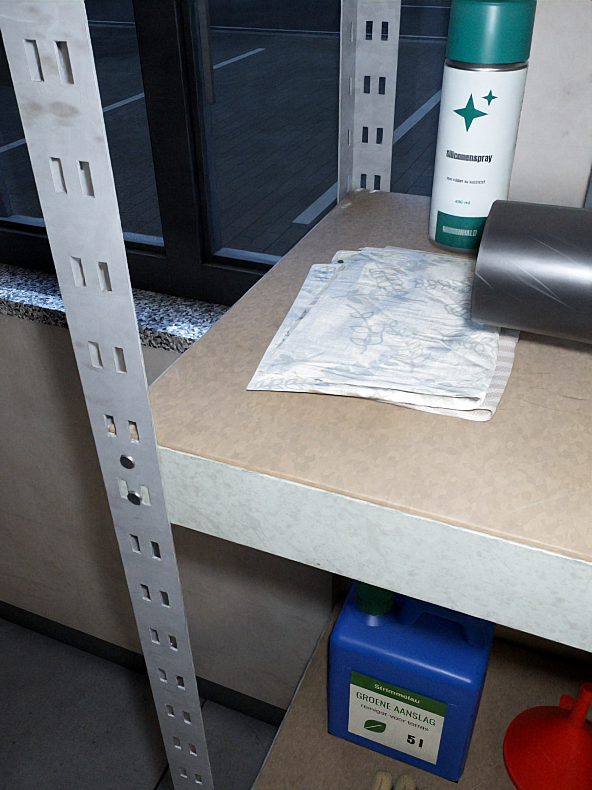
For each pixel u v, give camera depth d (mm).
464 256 630
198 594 1366
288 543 421
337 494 384
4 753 1485
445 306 535
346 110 722
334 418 435
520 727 947
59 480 1341
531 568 357
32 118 324
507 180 604
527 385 462
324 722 987
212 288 1081
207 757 612
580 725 870
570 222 378
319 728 980
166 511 445
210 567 1303
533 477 389
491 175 591
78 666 1653
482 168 586
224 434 424
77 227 348
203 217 1035
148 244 1101
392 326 510
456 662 816
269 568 1236
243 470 402
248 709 1531
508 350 483
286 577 1231
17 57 309
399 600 889
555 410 439
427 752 892
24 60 309
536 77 670
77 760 1471
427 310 529
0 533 1538
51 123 321
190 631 1451
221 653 1450
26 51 307
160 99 944
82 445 1254
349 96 722
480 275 388
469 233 619
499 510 368
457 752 871
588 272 367
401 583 401
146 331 1036
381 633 850
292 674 1389
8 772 1453
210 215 1036
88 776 1444
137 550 485
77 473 1306
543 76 667
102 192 331
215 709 1560
